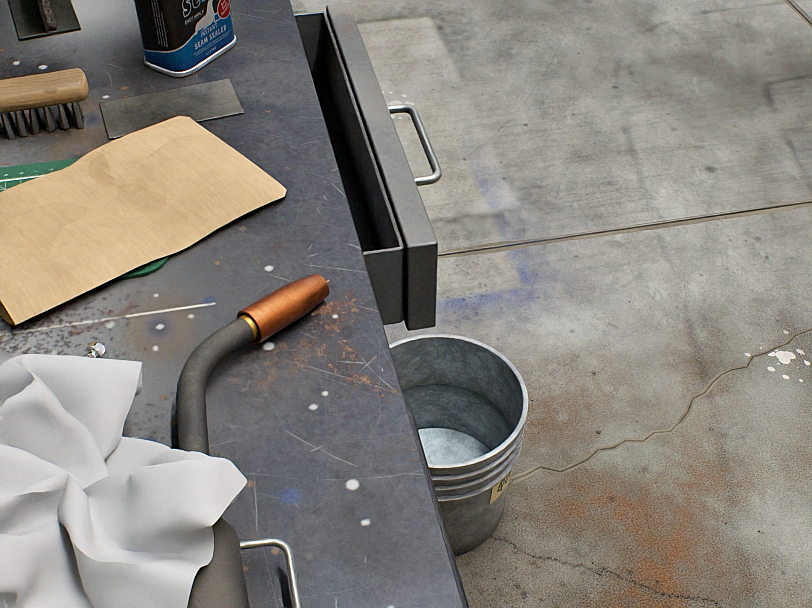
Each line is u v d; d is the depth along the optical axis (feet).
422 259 2.459
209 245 2.184
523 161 7.115
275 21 2.875
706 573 4.790
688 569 4.805
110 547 1.501
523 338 5.887
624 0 8.784
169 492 1.463
